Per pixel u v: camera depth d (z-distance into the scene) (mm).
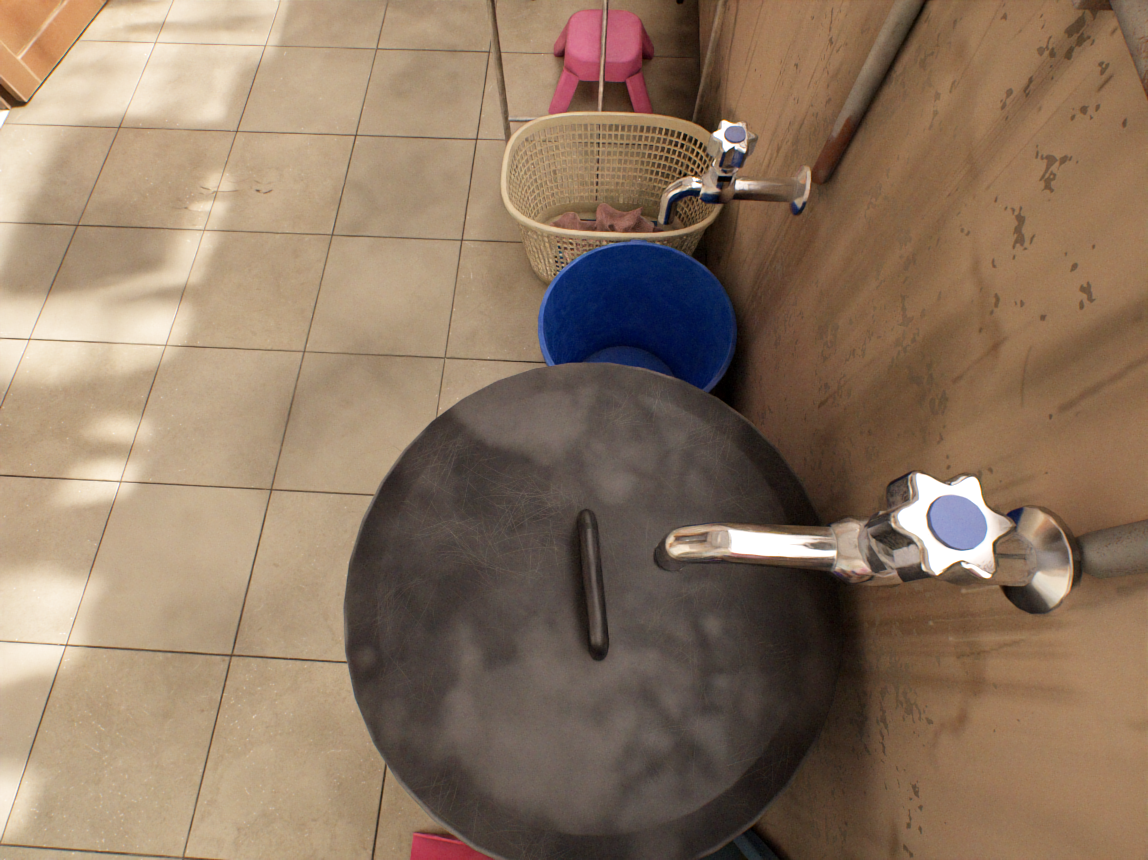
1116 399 272
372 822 938
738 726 464
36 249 1336
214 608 1056
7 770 970
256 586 1068
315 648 1030
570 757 457
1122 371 270
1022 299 335
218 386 1209
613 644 482
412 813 941
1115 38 282
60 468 1152
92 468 1151
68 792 958
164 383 1213
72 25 1537
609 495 526
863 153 547
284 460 1152
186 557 1088
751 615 491
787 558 279
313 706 998
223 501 1125
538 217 1313
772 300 803
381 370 1217
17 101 1496
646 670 475
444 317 1260
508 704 470
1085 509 286
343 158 1417
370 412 1185
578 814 445
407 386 1204
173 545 1096
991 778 341
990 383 359
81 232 1351
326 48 1549
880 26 525
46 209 1375
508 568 505
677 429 552
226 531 1104
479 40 1552
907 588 438
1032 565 273
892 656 455
